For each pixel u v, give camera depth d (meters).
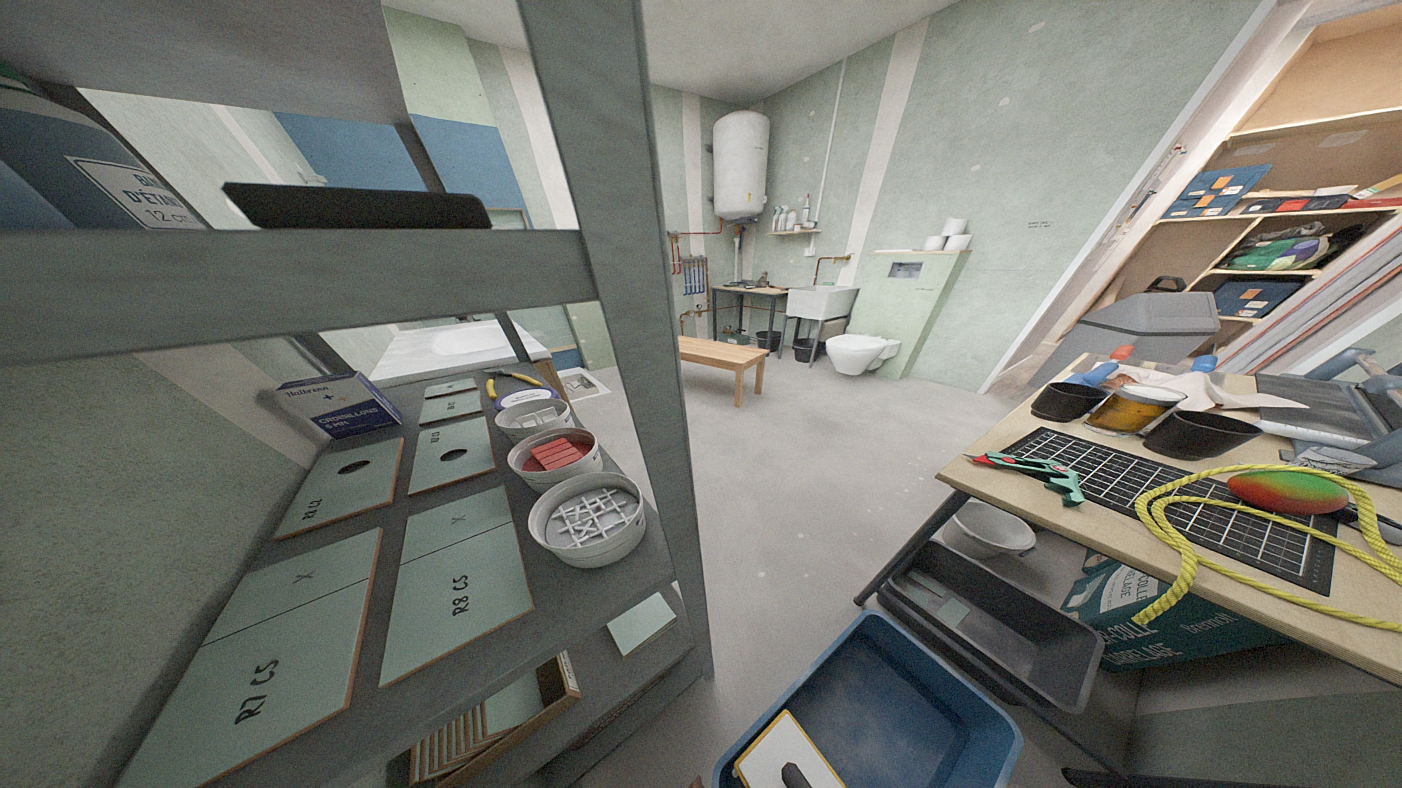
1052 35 1.344
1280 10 1.186
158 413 0.320
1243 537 0.383
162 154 0.542
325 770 0.181
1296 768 0.443
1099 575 0.891
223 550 0.308
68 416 0.257
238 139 0.878
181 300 0.063
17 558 0.200
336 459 0.457
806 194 2.477
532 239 0.090
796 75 2.091
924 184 1.892
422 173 0.580
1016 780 0.616
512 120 1.857
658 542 0.314
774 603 0.939
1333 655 0.289
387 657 0.226
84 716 0.192
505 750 0.389
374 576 0.292
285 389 0.451
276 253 0.067
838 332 2.628
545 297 0.100
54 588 0.206
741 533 1.173
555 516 0.309
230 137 0.837
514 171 1.983
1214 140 2.078
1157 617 0.627
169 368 0.354
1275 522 0.400
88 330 0.060
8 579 0.193
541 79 0.072
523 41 1.656
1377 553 0.354
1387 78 1.862
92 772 0.185
